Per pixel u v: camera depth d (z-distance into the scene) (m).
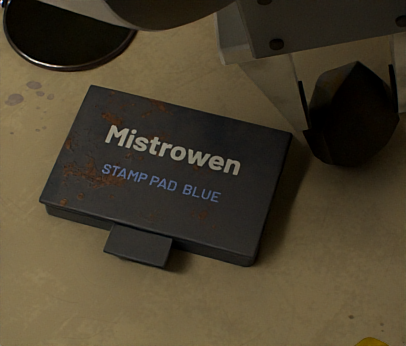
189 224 0.513
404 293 0.510
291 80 0.473
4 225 0.531
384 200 0.539
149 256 0.505
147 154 0.535
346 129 0.521
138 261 0.505
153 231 0.511
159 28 0.255
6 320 0.502
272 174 0.528
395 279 0.515
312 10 0.400
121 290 0.511
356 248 0.524
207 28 0.601
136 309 0.506
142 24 0.249
